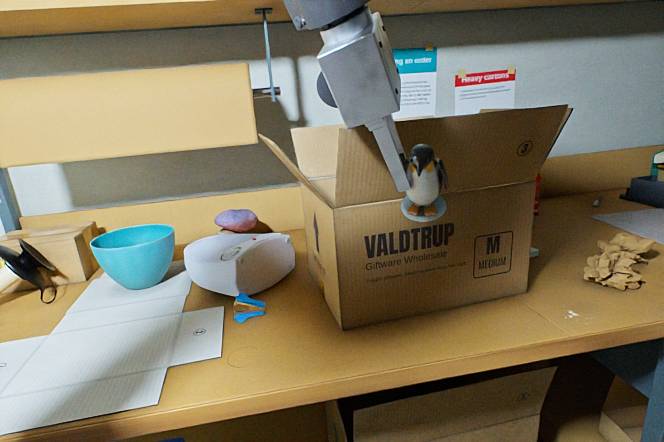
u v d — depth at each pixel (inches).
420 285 27.83
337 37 16.47
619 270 28.92
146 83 34.40
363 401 49.88
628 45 51.81
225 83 35.14
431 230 26.71
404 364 23.50
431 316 28.30
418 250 27.02
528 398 36.18
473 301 29.34
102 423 21.04
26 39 40.86
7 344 29.17
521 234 28.63
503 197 27.38
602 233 40.73
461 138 23.63
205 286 33.48
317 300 31.98
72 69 42.31
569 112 27.12
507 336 25.30
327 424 49.21
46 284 38.98
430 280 27.90
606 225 42.84
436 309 28.76
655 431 31.98
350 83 16.66
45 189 45.31
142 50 42.86
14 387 24.26
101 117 33.89
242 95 35.33
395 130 20.55
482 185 26.67
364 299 27.10
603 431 48.40
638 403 48.39
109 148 34.55
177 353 26.29
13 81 33.84
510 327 26.22
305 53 45.64
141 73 35.06
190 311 31.96
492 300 29.73
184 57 43.72
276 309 31.11
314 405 57.82
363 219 25.38
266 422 55.46
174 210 47.22
